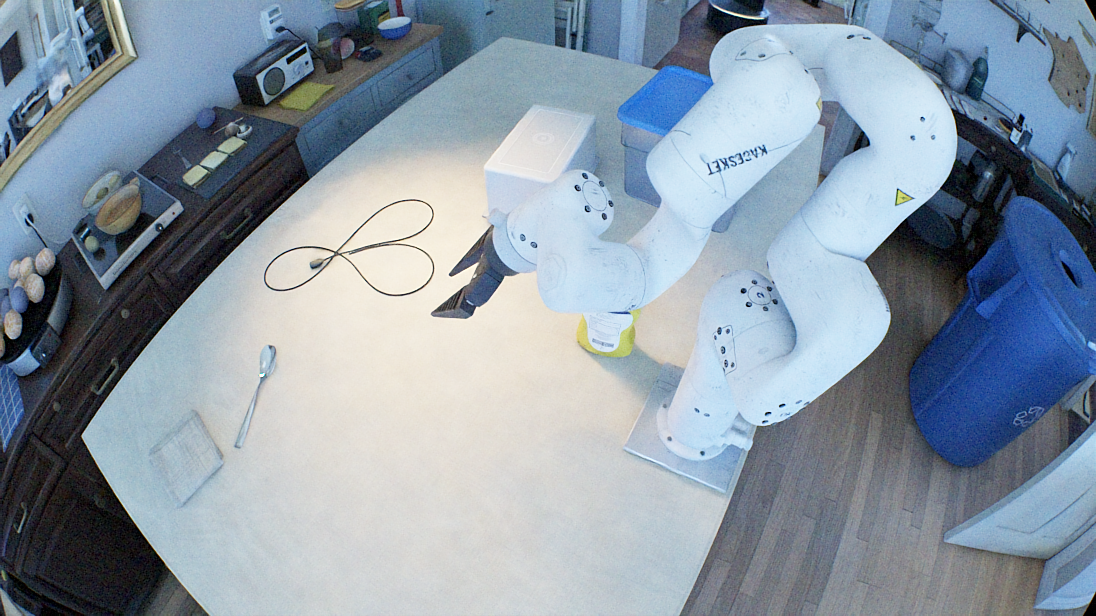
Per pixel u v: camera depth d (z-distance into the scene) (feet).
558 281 1.604
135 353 3.142
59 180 3.027
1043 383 3.048
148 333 3.234
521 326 2.946
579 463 2.439
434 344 2.885
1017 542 3.395
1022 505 2.958
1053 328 2.731
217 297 3.153
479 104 4.461
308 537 2.191
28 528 2.043
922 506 4.427
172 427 2.530
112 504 3.096
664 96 3.265
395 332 2.941
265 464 2.423
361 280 3.195
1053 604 2.506
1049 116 4.194
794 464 4.968
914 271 6.619
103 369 2.869
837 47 1.206
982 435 4.044
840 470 4.862
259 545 2.143
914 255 6.827
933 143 0.972
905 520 4.368
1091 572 1.618
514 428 2.563
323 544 2.174
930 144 0.978
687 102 3.220
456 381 2.737
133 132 3.689
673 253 1.720
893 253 6.852
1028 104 4.447
